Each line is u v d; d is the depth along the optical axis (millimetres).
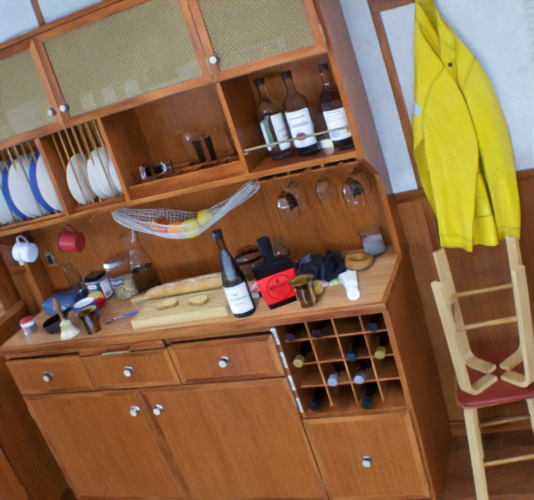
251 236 2675
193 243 2771
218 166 2345
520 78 2145
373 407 2318
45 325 2727
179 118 2561
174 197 2710
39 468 3121
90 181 2532
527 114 2185
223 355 2385
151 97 2272
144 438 2690
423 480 2348
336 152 2209
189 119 2550
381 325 2240
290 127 2280
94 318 2574
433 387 2571
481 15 2101
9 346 2743
